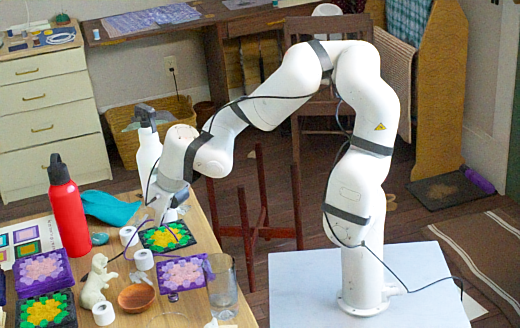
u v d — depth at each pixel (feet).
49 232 6.198
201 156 4.702
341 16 9.722
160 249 5.773
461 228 9.872
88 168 11.855
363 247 4.914
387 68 11.158
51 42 10.938
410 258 5.719
